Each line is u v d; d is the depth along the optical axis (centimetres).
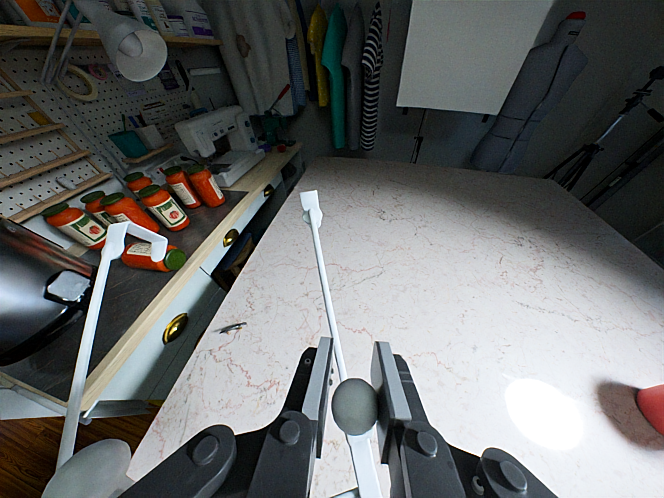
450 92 74.8
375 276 45.6
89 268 40.6
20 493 64.8
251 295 41.8
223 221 67.8
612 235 55.9
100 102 61.2
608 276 44.5
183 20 71.2
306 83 120.8
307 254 50.3
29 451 73.8
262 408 27.8
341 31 87.1
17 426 79.4
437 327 36.9
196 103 95.2
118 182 72.0
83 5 31.4
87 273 39.3
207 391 29.0
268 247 52.0
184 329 55.4
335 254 50.4
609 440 23.7
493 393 28.8
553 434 24.7
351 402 6.0
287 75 105.7
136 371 42.0
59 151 53.5
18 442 75.5
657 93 102.2
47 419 82.4
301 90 117.4
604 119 118.3
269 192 95.1
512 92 90.5
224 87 118.9
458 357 32.9
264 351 33.8
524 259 48.9
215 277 99.1
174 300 51.4
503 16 55.7
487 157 114.5
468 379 30.4
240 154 94.9
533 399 27.9
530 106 89.2
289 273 46.1
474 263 48.1
